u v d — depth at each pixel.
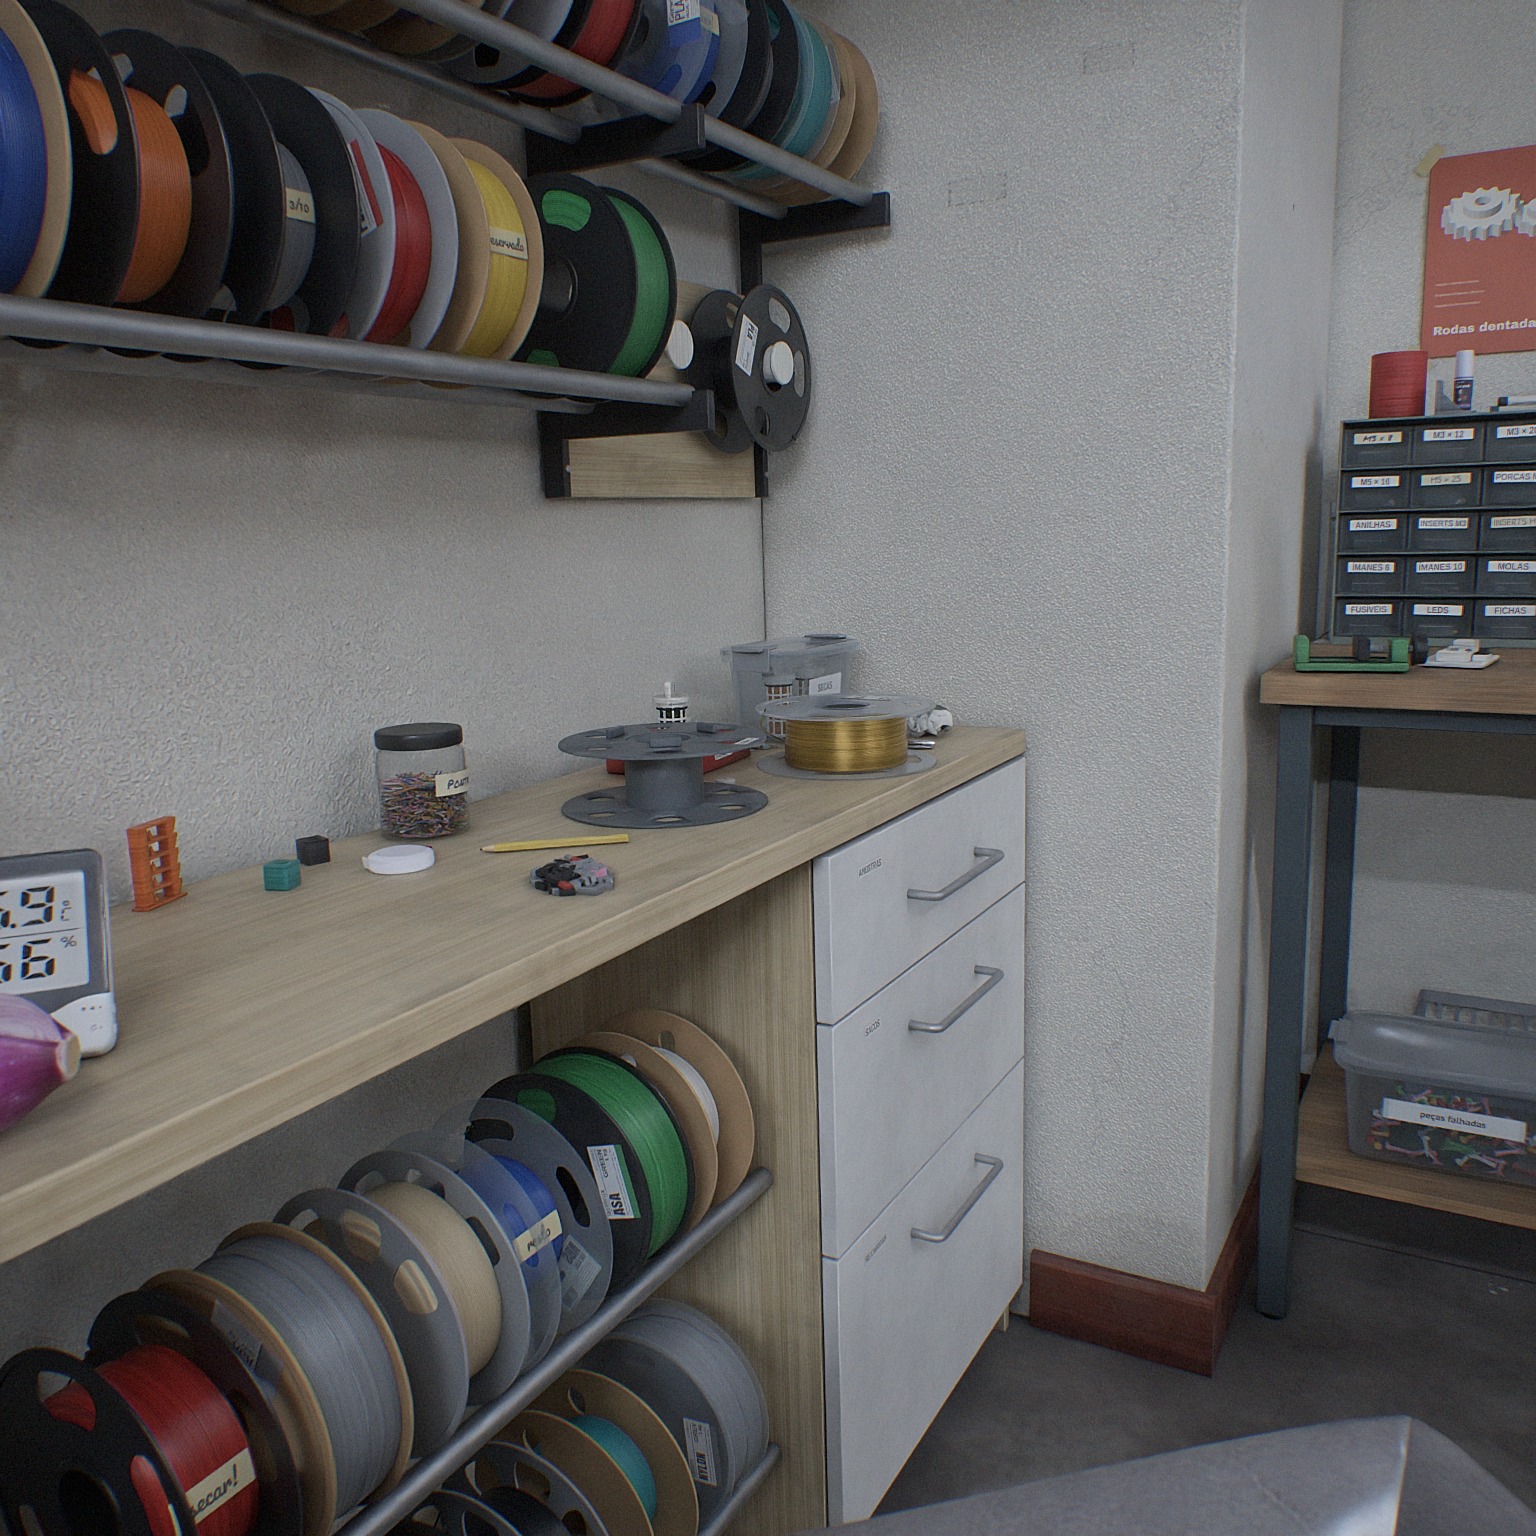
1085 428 1.592
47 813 0.967
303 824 1.173
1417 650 1.626
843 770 1.401
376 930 0.905
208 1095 0.646
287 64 1.108
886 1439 1.412
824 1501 1.334
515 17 1.122
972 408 1.658
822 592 1.806
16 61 0.716
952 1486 1.526
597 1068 1.119
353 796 1.221
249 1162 1.145
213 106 0.801
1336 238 2.115
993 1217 1.676
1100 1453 1.572
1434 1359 1.727
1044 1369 1.729
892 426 1.715
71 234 0.792
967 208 1.619
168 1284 0.829
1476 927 2.183
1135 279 1.535
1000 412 1.641
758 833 1.152
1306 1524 0.518
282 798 1.151
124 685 1.014
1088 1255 1.775
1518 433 1.824
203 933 0.909
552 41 1.110
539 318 1.228
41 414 0.944
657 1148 1.085
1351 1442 0.551
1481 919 2.177
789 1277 1.307
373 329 0.995
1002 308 1.618
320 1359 0.798
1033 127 1.564
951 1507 0.521
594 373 1.179
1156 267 1.522
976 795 1.527
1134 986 1.679
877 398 1.719
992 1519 0.513
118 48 0.833
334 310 0.918
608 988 1.361
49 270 0.740
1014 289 1.607
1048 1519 0.513
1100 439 1.586
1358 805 2.242
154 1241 1.067
